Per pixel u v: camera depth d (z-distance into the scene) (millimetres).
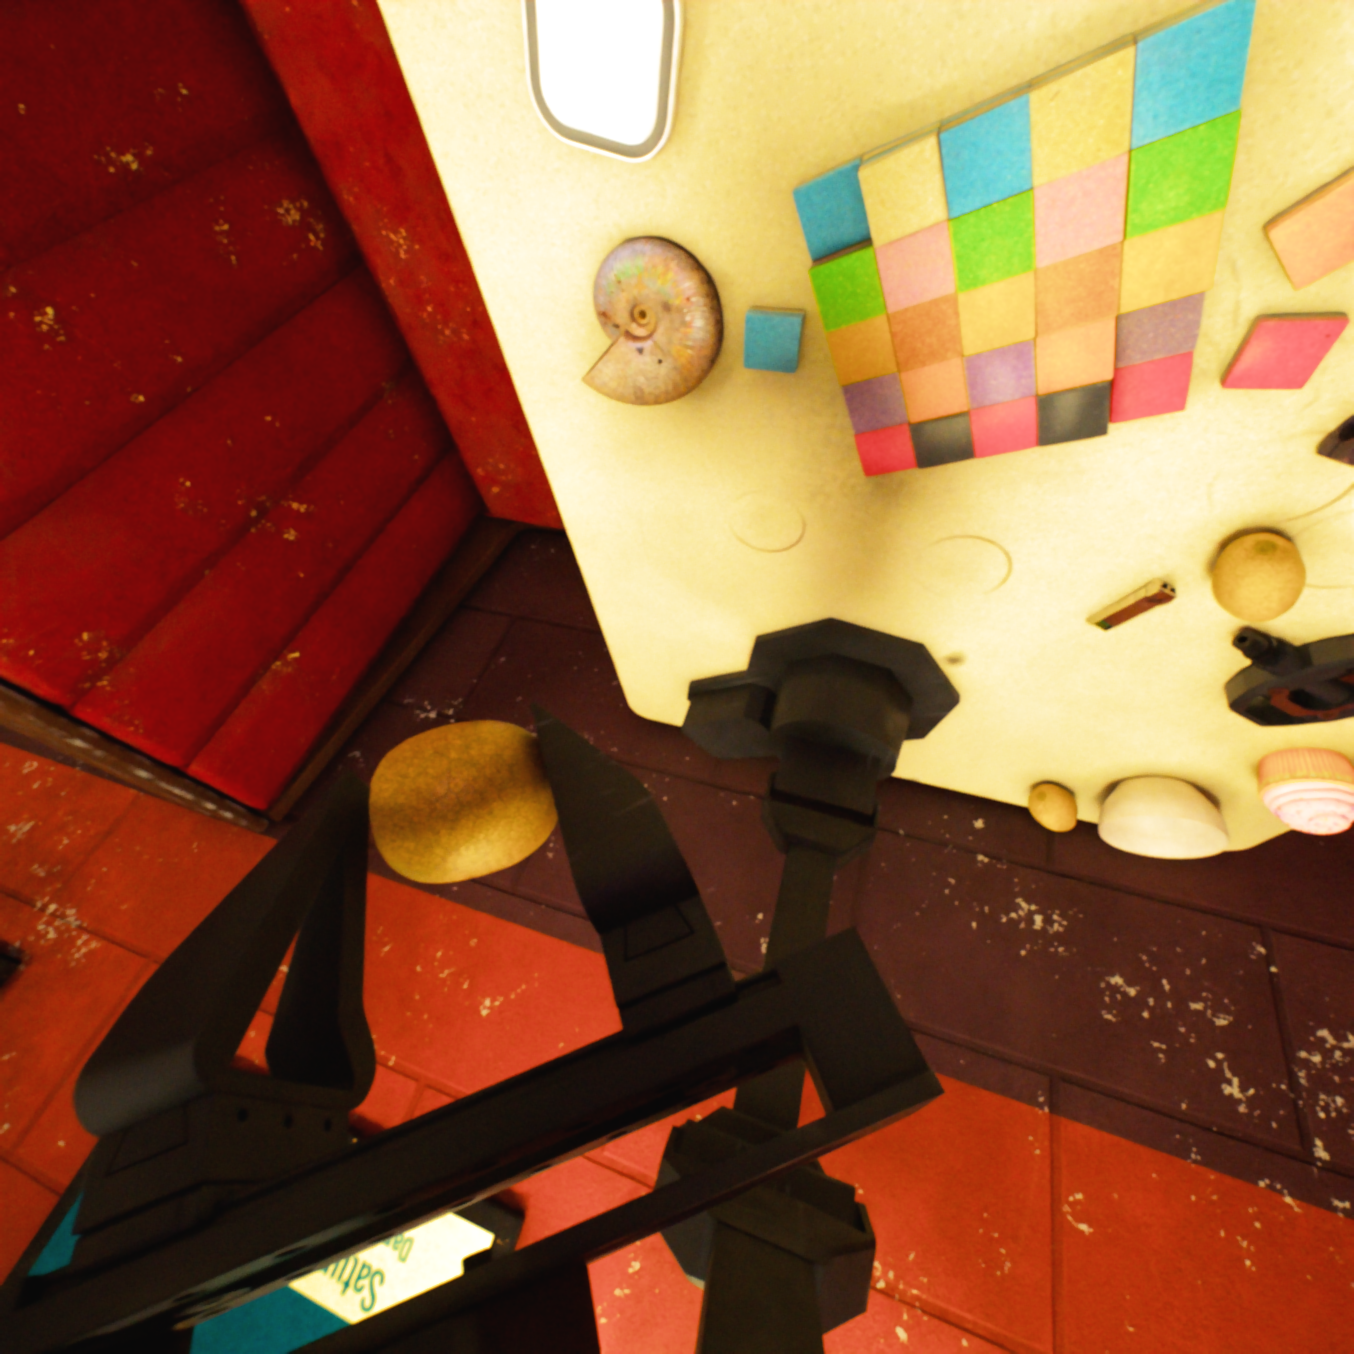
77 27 469
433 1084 626
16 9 439
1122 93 219
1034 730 579
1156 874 664
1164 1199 517
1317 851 659
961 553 434
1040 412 318
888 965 642
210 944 115
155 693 617
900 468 372
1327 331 262
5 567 495
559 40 262
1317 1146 526
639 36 253
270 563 709
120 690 591
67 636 536
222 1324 527
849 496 423
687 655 665
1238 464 327
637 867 103
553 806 168
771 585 526
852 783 539
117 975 727
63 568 525
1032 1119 557
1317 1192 510
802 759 555
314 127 617
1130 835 620
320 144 629
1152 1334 475
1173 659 453
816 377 360
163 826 839
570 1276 90
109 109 494
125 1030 101
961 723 608
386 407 836
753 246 313
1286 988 593
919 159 250
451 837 147
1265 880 649
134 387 549
